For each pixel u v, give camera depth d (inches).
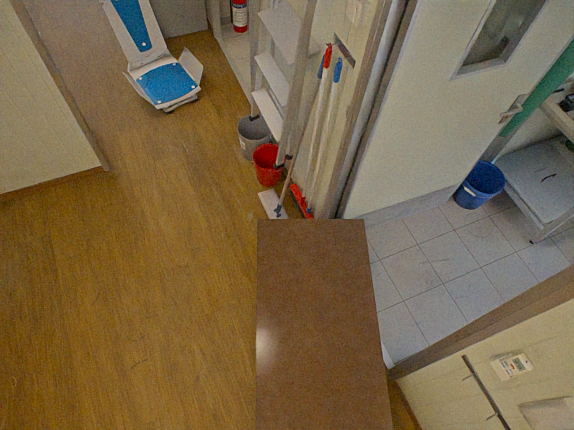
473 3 51.63
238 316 94.52
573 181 111.17
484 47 70.38
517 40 62.30
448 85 64.99
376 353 74.95
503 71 67.49
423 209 109.96
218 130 121.96
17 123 89.28
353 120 66.85
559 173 112.30
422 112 68.90
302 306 78.61
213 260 101.12
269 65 81.90
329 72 69.37
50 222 103.90
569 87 89.81
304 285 80.75
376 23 52.27
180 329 92.34
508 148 115.95
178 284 97.57
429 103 67.36
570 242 109.18
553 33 63.62
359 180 81.58
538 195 108.19
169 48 138.79
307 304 78.86
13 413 82.27
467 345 56.86
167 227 104.97
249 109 126.83
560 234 110.26
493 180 109.69
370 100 63.64
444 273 102.71
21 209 105.30
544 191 108.95
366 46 56.12
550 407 45.21
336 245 85.52
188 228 105.15
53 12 144.97
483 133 84.48
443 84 64.24
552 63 70.97
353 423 68.98
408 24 50.72
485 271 103.59
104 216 105.58
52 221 104.07
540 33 62.35
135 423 82.57
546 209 106.09
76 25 142.14
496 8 63.11
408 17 50.32
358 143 73.04
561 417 44.07
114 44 138.33
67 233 102.63
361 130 69.83
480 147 89.87
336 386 71.76
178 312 94.24
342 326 77.10
